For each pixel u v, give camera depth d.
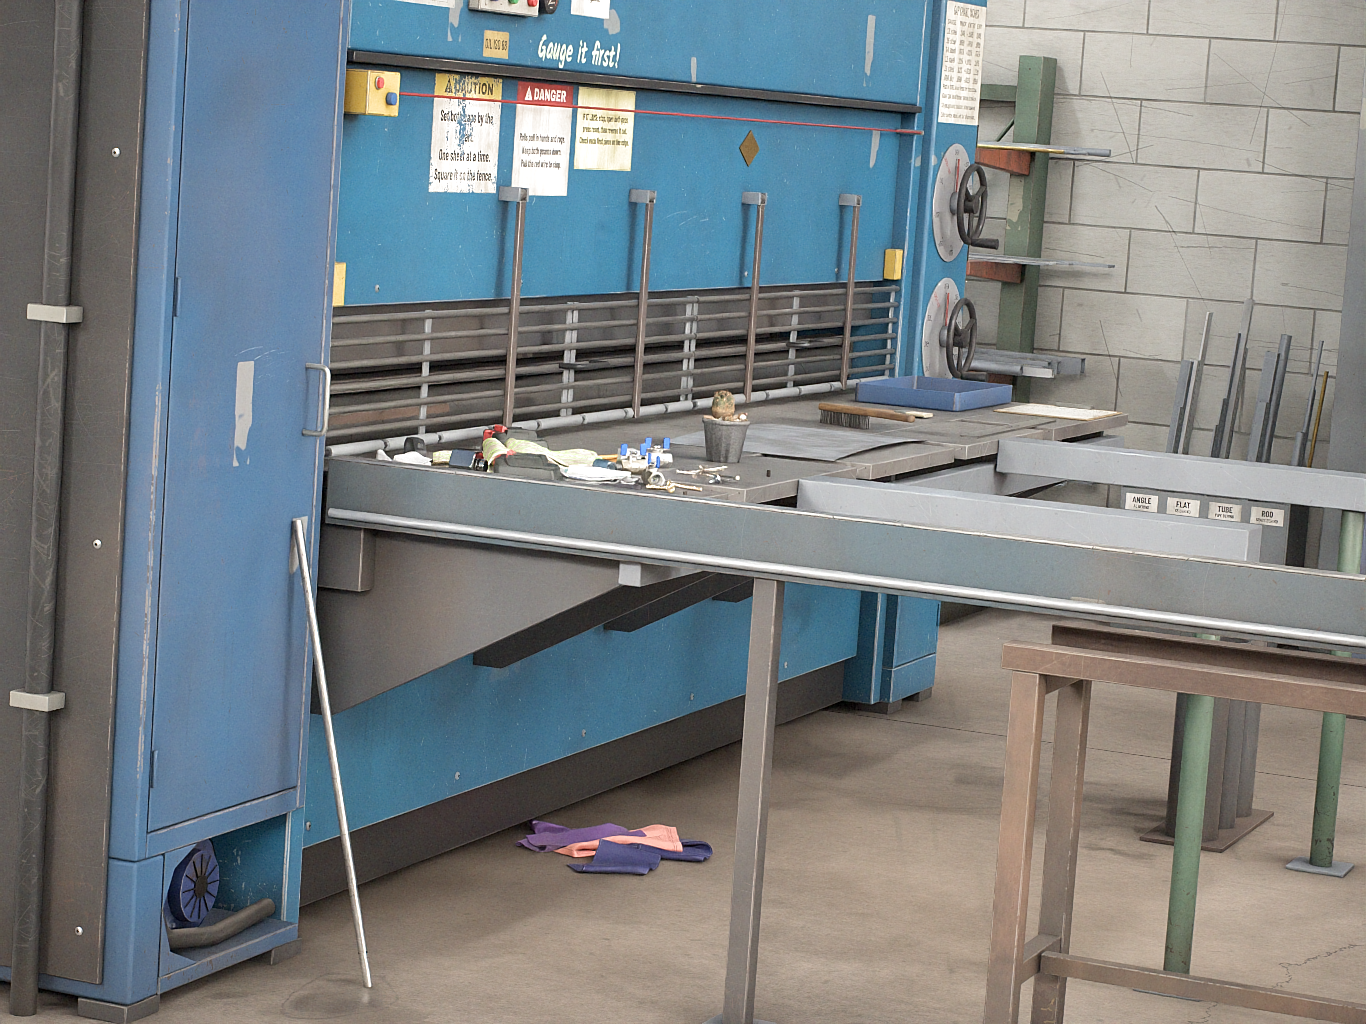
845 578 5.130
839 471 6.121
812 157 7.584
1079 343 10.460
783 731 7.994
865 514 5.879
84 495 5.039
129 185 4.961
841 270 7.842
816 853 6.665
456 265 5.996
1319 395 10.168
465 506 5.406
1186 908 5.734
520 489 5.363
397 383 5.768
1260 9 10.141
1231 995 5.049
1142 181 10.335
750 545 5.209
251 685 5.340
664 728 7.251
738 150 7.170
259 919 5.513
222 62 5.047
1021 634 9.856
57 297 4.982
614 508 5.298
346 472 5.489
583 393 6.748
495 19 5.942
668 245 6.876
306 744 5.531
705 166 7.011
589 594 5.421
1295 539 9.960
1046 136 10.381
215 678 5.232
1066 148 10.192
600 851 6.451
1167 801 7.037
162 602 5.060
